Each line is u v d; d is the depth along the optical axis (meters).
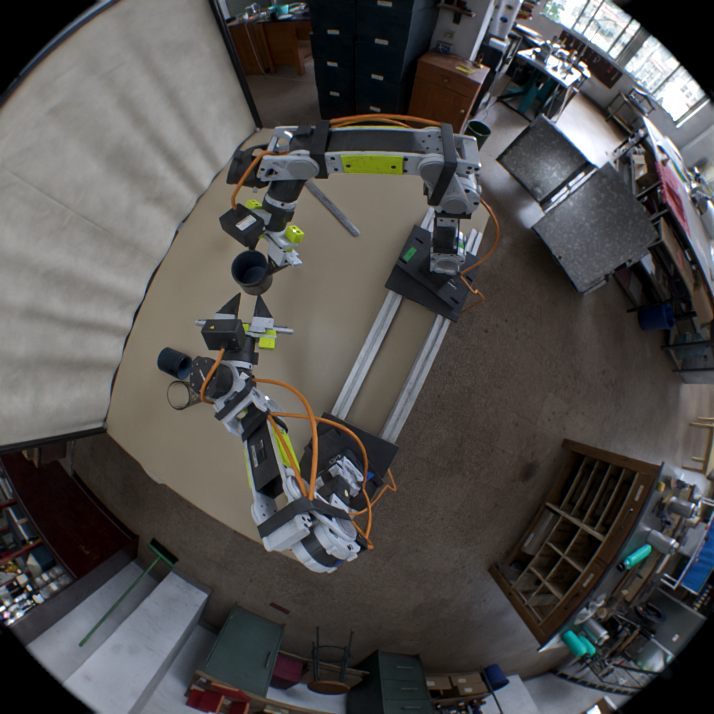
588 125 1.705
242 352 0.474
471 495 1.484
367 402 0.752
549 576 0.943
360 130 0.290
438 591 1.440
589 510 1.005
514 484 1.487
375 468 0.696
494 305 1.547
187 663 0.820
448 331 1.537
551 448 1.499
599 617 0.550
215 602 1.417
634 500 0.703
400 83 1.024
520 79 1.600
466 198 0.335
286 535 0.259
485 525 1.471
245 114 0.692
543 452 1.498
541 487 1.484
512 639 1.380
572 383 1.523
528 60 0.921
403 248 0.728
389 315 0.724
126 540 1.295
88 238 0.438
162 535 1.449
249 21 0.902
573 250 1.177
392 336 0.762
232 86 0.534
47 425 0.443
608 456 1.035
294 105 1.639
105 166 0.363
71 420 0.557
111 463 1.475
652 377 1.528
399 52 0.780
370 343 0.720
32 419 0.374
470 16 0.482
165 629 0.802
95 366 0.638
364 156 0.285
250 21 0.901
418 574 1.451
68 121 0.162
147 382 0.751
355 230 0.777
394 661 1.252
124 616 0.773
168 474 0.735
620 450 1.493
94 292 0.541
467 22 0.583
